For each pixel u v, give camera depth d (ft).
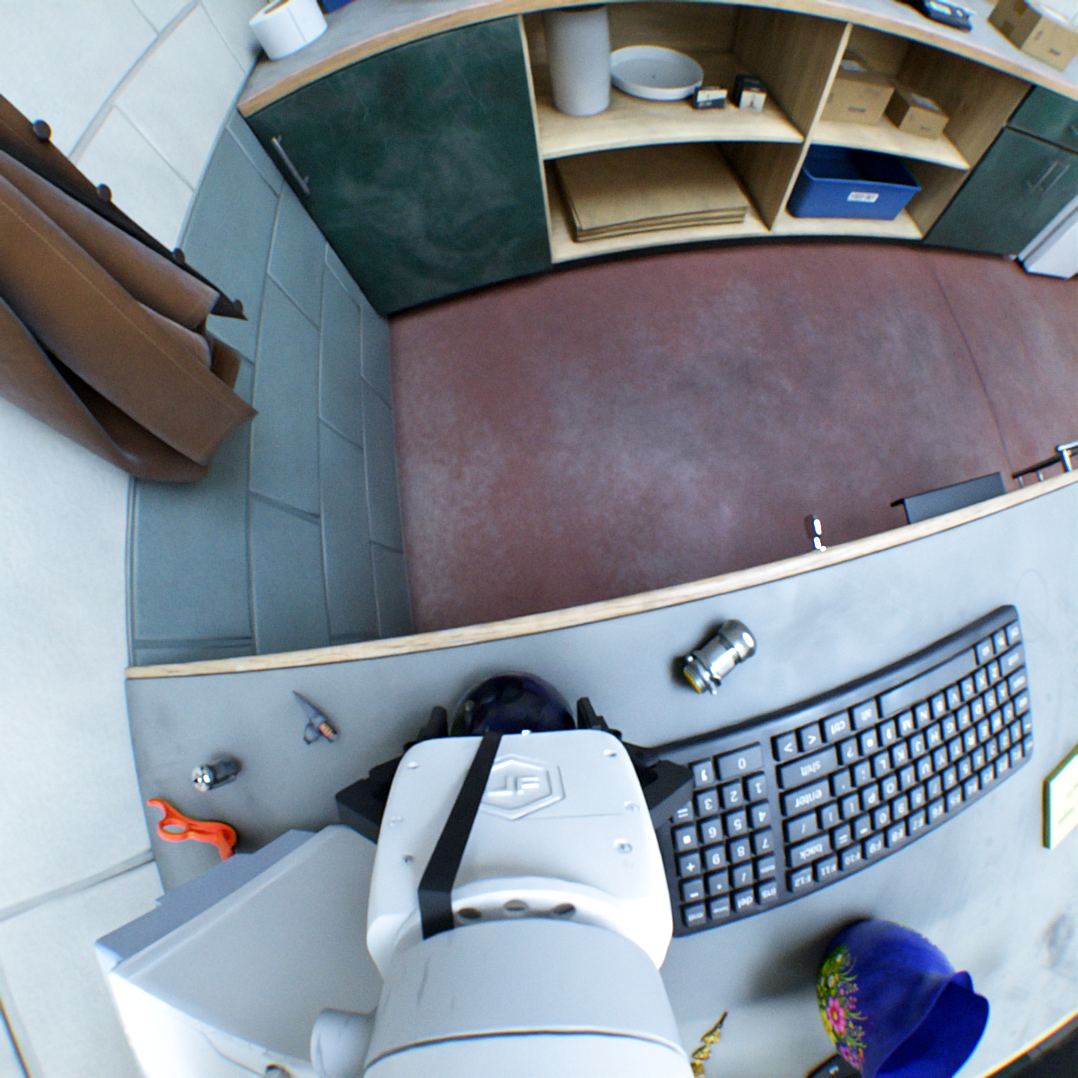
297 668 1.034
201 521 1.707
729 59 3.000
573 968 0.216
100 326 0.759
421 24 1.736
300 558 2.485
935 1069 0.291
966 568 0.803
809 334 3.989
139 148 1.193
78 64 0.709
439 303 4.703
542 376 4.343
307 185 2.700
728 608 0.905
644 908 0.309
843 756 0.740
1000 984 0.484
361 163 2.660
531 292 4.546
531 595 3.988
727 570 3.752
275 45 1.823
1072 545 0.716
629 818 0.415
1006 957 0.507
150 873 0.972
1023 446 3.287
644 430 4.089
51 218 0.562
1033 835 0.590
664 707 0.891
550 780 0.492
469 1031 0.169
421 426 4.451
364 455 3.686
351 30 1.843
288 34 1.774
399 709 0.976
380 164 2.715
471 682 0.963
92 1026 0.472
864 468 3.672
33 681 0.779
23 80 0.516
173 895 0.504
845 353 3.890
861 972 0.512
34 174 0.483
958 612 0.791
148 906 0.899
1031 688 0.692
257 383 2.249
